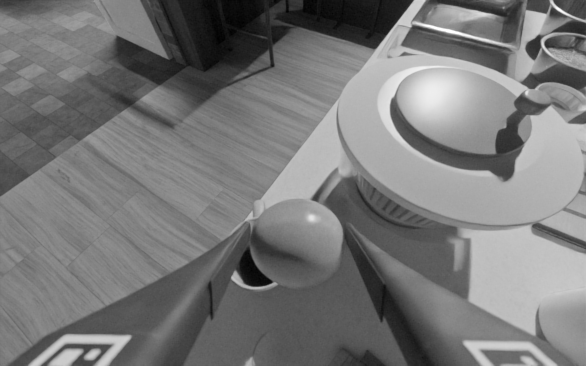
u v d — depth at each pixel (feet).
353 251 0.467
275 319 1.007
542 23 2.318
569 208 1.241
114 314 0.238
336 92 5.489
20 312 3.150
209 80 5.761
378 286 0.321
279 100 5.356
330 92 5.490
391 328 0.283
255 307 1.031
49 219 3.856
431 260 1.131
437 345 0.211
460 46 2.083
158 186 4.174
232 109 5.209
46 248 3.603
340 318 1.007
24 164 4.451
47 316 3.123
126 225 3.791
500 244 1.169
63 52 6.462
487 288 1.064
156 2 4.916
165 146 4.660
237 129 4.889
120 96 5.469
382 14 6.410
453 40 2.067
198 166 4.397
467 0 2.516
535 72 1.829
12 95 5.517
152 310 0.245
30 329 3.047
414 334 0.233
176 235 3.697
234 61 6.178
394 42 2.155
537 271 1.101
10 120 5.078
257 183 4.191
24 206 3.984
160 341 0.214
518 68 1.933
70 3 8.059
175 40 5.541
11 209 3.956
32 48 6.580
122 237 3.686
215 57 5.998
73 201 4.028
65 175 4.309
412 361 0.231
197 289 0.290
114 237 3.687
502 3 2.406
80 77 5.863
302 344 0.960
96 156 4.540
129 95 5.486
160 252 3.559
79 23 7.315
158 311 0.244
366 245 0.422
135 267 3.446
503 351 0.199
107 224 3.802
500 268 1.109
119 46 6.602
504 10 2.418
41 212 3.923
